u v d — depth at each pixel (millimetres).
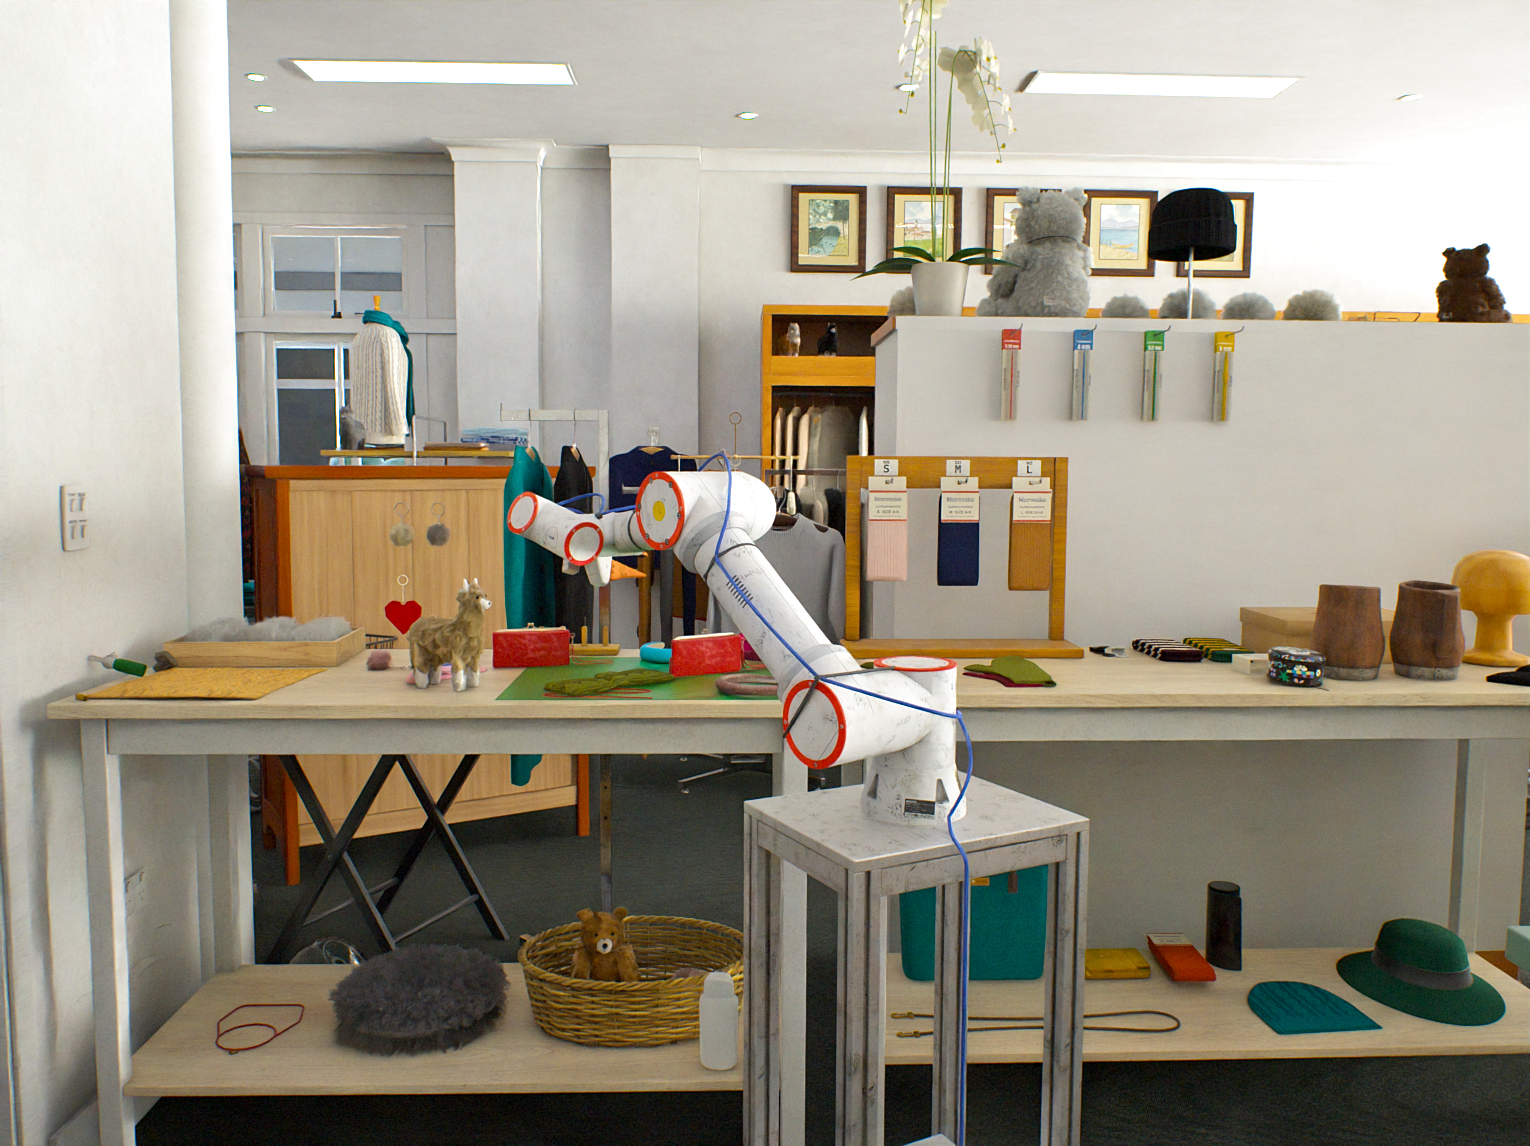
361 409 6362
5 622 1960
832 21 4838
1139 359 2733
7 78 1977
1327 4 4612
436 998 2266
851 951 1526
